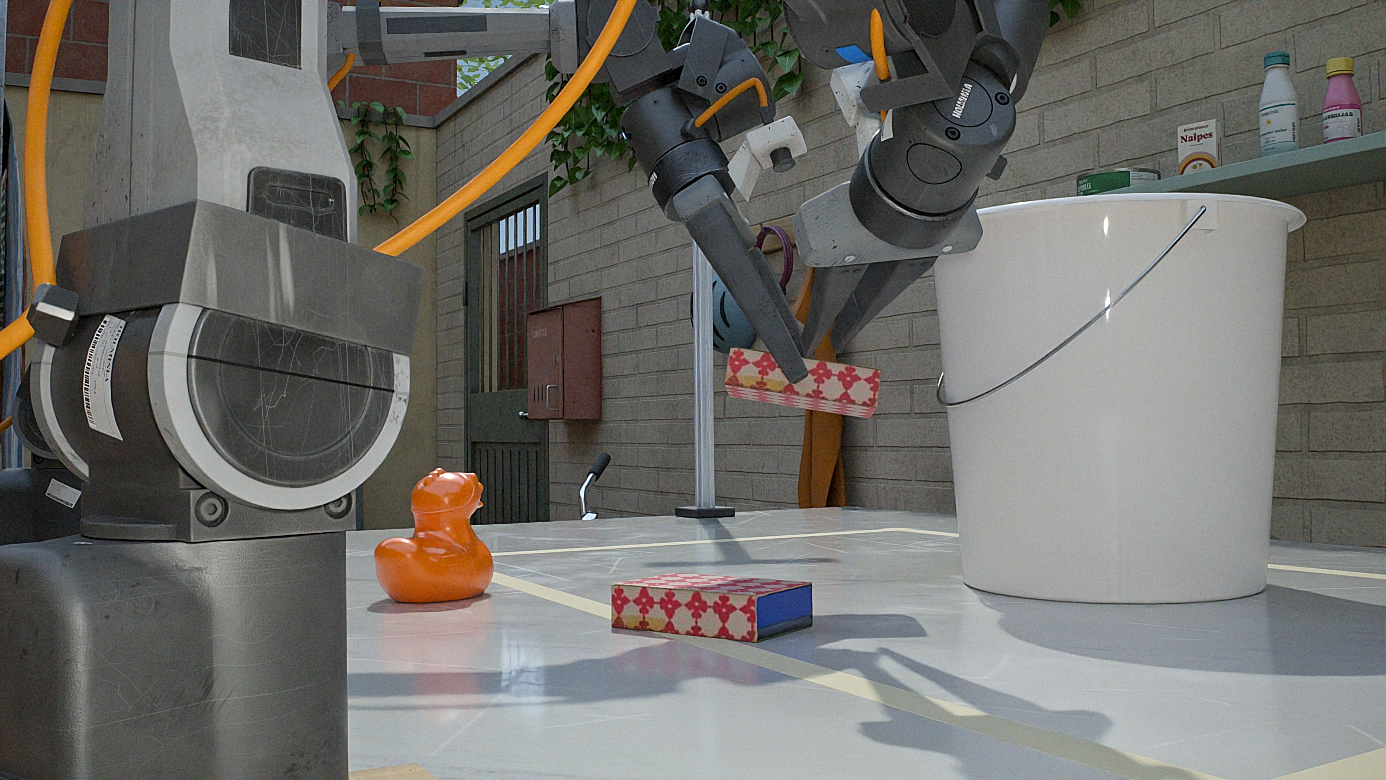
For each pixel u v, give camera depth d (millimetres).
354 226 294
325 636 292
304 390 276
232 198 267
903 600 824
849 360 2747
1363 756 415
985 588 856
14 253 2406
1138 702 509
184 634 265
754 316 812
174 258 261
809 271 2756
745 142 876
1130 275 778
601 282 3925
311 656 287
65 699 243
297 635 283
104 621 249
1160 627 696
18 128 4688
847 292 691
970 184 578
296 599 283
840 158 2782
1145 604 786
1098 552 792
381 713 506
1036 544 814
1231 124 1869
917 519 1536
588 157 3954
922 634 688
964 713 496
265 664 277
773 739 460
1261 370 805
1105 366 784
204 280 259
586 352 3895
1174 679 554
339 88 5487
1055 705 507
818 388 808
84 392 287
